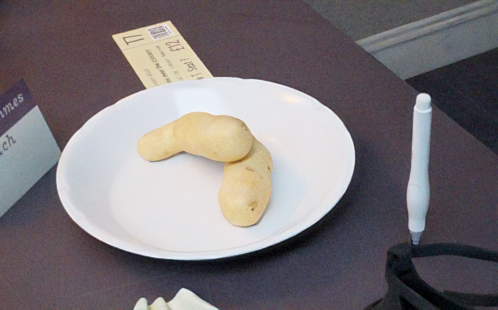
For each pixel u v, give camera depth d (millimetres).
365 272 705
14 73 954
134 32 1002
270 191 749
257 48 964
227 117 748
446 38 2526
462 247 513
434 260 711
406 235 734
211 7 1036
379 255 719
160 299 684
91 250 742
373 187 781
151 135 805
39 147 816
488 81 2504
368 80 906
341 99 884
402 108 866
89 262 732
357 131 843
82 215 721
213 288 702
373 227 743
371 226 744
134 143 826
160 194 783
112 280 715
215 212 761
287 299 689
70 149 784
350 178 732
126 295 702
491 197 763
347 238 735
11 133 791
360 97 884
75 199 739
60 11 1050
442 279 695
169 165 813
